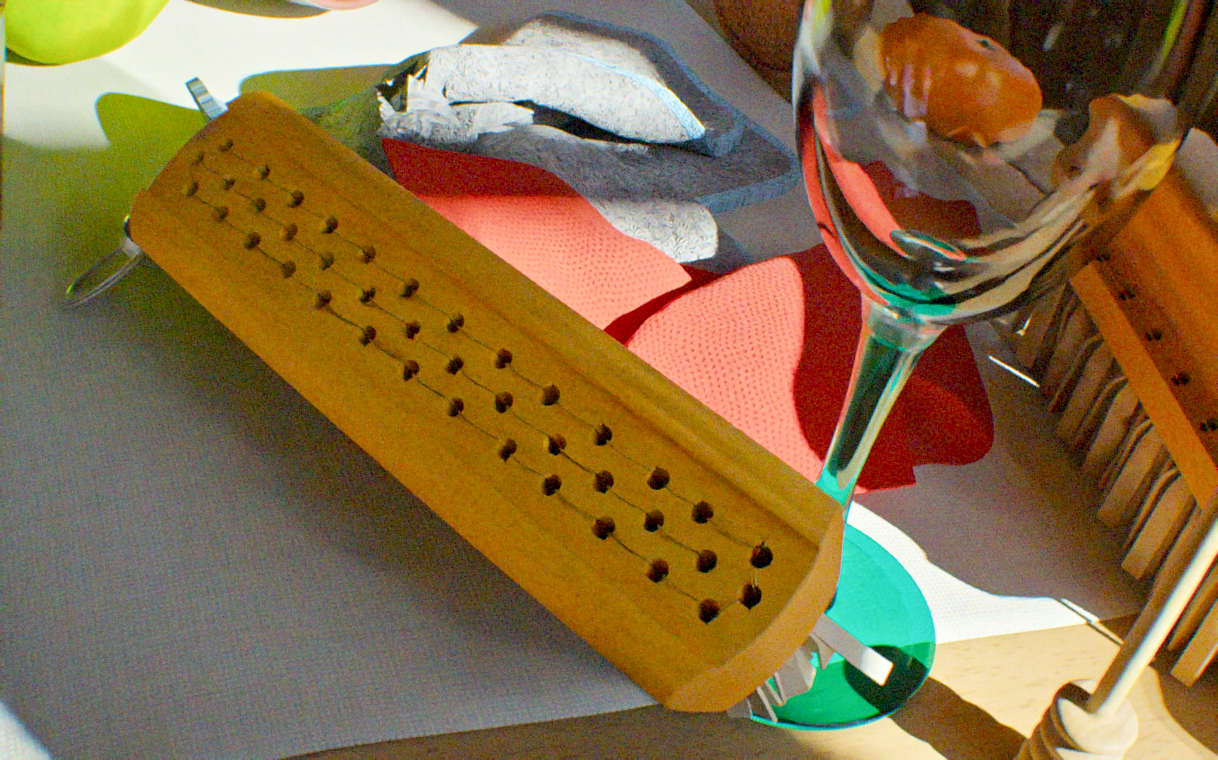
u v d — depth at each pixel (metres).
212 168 0.337
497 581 0.326
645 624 0.259
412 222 0.312
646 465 0.275
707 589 0.261
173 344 0.368
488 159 0.403
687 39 0.579
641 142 0.493
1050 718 0.297
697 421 0.275
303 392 0.306
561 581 0.267
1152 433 0.370
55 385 0.346
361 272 0.312
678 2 0.609
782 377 0.381
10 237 0.390
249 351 0.372
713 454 0.270
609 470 0.277
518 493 0.279
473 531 0.279
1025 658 0.340
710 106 0.515
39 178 0.415
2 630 0.284
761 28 0.561
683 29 0.587
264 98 0.342
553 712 0.300
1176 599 0.268
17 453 0.325
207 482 0.332
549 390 0.290
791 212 0.485
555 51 0.467
